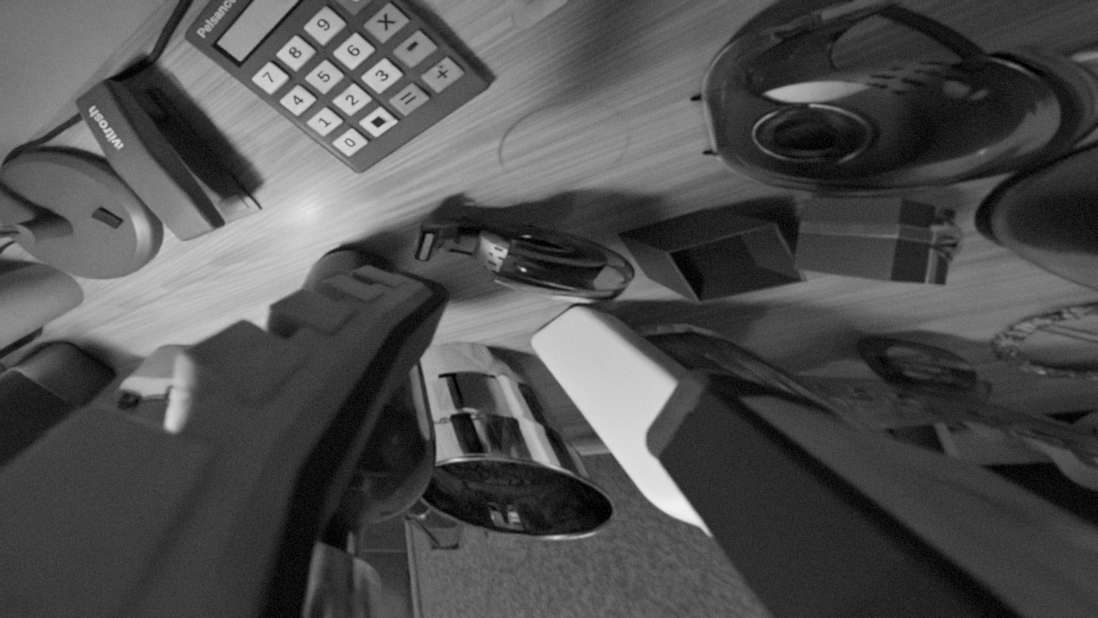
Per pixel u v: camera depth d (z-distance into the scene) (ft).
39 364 0.987
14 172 0.726
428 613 0.797
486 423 0.544
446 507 0.593
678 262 0.536
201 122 0.648
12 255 0.961
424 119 0.527
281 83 0.527
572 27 0.465
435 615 0.784
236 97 0.611
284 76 0.519
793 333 0.594
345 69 0.509
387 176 0.619
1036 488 1.424
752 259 0.515
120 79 0.622
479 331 0.737
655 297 0.617
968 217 0.469
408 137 0.546
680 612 0.630
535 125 0.530
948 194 0.462
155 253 0.809
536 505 0.591
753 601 0.605
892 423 0.632
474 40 0.496
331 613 0.188
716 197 0.523
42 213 0.751
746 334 0.613
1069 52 0.381
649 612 0.644
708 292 0.514
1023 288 0.493
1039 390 0.552
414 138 0.578
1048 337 0.515
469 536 0.877
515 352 0.742
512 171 0.569
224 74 0.597
